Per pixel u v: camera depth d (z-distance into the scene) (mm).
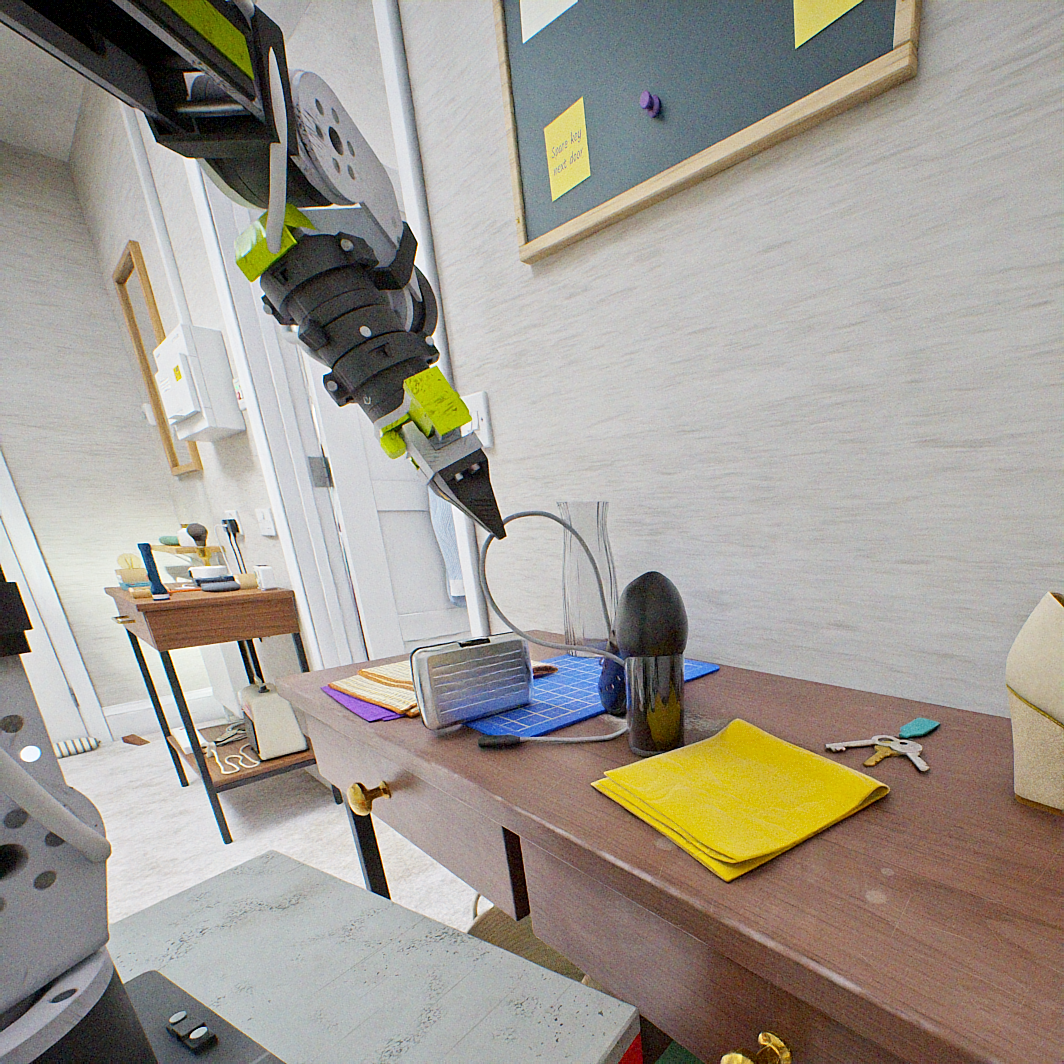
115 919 1420
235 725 2154
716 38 531
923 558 547
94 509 2422
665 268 644
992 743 458
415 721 527
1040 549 484
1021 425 469
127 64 263
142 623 1577
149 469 2530
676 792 369
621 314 700
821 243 531
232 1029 251
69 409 2318
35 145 2105
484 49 728
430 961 308
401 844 1732
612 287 698
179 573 2671
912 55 440
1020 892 278
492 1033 264
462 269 870
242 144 284
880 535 568
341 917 343
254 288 1506
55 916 190
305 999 284
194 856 1685
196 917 345
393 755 485
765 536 653
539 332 800
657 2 558
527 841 394
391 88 836
